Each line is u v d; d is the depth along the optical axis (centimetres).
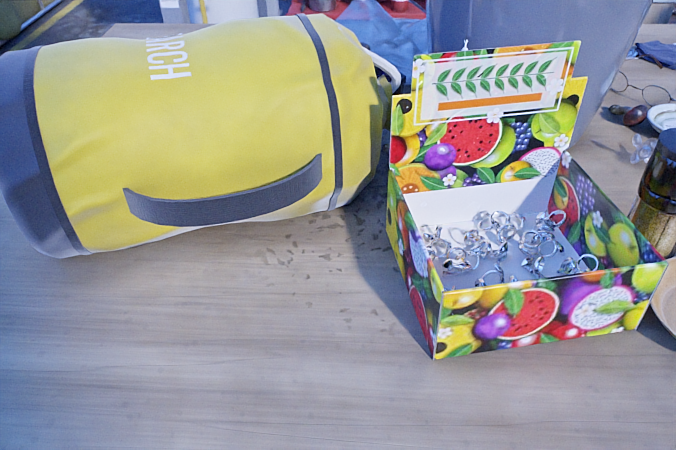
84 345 52.9
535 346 51.6
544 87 55.5
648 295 49.6
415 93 53.6
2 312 56.3
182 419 46.6
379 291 57.4
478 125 57.1
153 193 55.0
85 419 46.8
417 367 50.1
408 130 56.1
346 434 45.2
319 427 45.8
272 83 54.6
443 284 57.8
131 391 48.8
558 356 50.6
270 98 54.5
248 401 47.8
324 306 56.0
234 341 52.8
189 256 62.1
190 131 53.9
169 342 52.9
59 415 47.2
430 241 61.5
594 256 56.6
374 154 62.3
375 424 45.9
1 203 70.6
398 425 45.8
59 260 62.1
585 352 50.9
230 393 48.5
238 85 54.2
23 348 52.8
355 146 59.0
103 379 49.9
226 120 54.2
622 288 48.4
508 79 54.3
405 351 51.5
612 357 50.4
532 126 58.3
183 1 267.1
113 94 52.0
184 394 48.5
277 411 47.0
